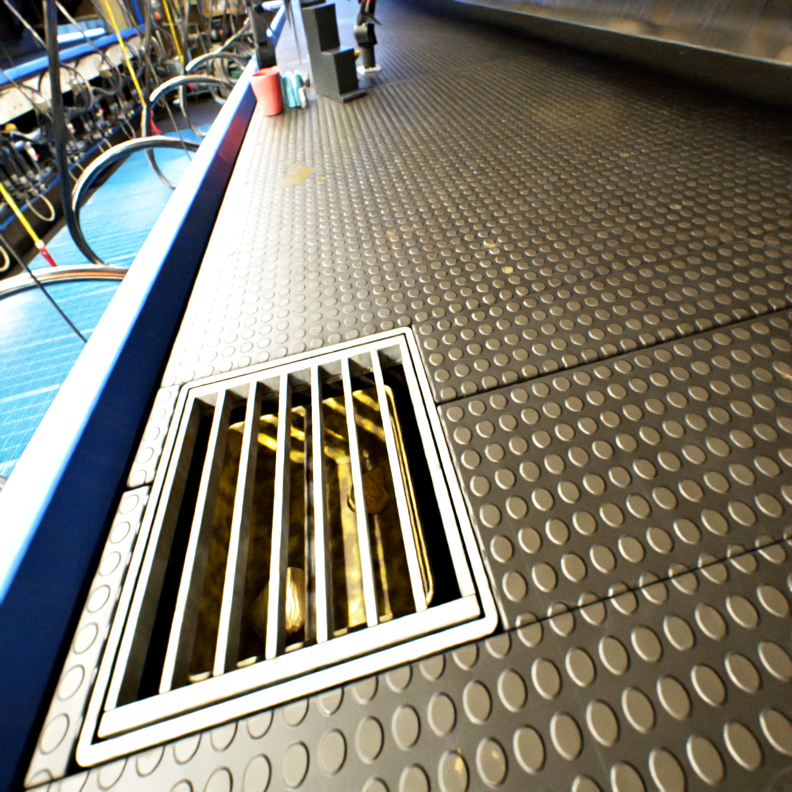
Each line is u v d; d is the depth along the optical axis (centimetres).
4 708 24.5
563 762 21.3
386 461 51.9
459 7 276.4
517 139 86.4
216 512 40.5
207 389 44.7
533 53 144.4
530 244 56.9
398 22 259.6
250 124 123.7
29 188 297.0
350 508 45.5
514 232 59.7
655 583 26.6
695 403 35.6
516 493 31.9
